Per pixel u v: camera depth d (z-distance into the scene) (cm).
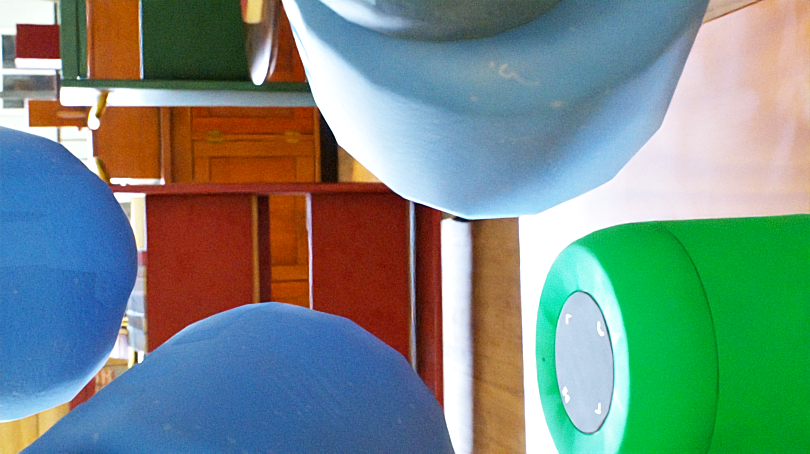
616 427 22.6
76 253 8.9
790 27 30.0
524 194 7.1
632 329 22.0
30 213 8.8
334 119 7.2
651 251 22.9
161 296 256.7
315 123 416.9
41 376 9.0
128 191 249.3
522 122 6.0
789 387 22.3
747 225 24.2
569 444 24.8
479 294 278.8
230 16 262.4
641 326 22.0
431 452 7.4
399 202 274.9
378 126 6.5
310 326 7.6
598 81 5.8
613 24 5.7
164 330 257.1
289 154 414.5
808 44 29.3
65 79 245.3
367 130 6.8
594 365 23.7
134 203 476.2
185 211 258.7
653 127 7.3
